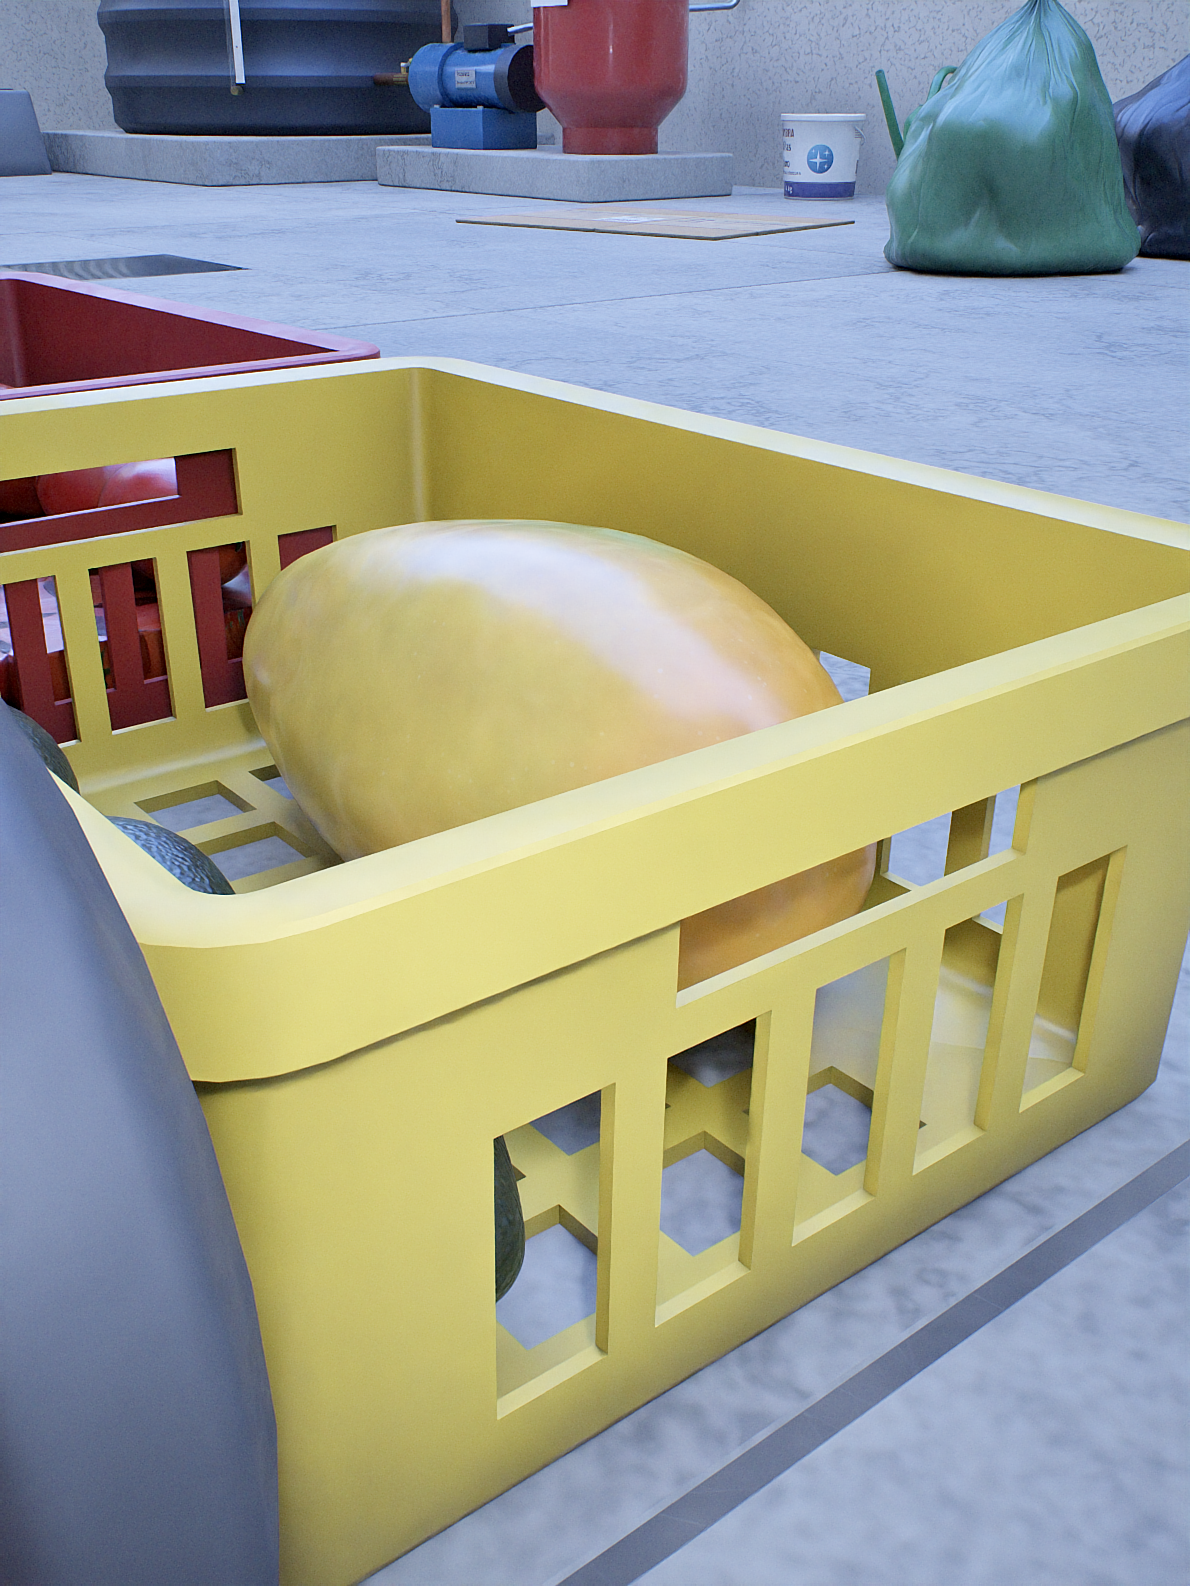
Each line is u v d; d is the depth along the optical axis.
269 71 4.370
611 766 0.375
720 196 3.920
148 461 0.691
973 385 1.437
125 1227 0.156
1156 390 1.415
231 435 0.587
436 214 3.350
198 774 0.607
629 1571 0.289
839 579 0.473
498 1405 0.292
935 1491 0.305
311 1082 0.231
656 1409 0.323
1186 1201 0.384
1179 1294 0.355
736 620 0.406
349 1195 0.244
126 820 0.420
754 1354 0.337
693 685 0.380
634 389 1.415
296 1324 0.248
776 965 0.293
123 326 0.818
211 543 0.595
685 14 3.713
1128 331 1.758
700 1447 0.314
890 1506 0.301
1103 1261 0.364
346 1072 0.235
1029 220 2.202
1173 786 0.366
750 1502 0.302
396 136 4.542
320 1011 0.211
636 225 3.001
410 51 4.555
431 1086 0.247
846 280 2.218
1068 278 2.246
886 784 0.274
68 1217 0.153
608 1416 0.311
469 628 0.403
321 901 0.211
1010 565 0.422
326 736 0.436
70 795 0.245
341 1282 0.250
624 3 3.595
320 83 4.407
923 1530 0.296
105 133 4.716
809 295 2.057
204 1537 0.163
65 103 5.609
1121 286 2.156
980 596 0.433
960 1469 0.310
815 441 0.485
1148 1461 0.311
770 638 0.407
